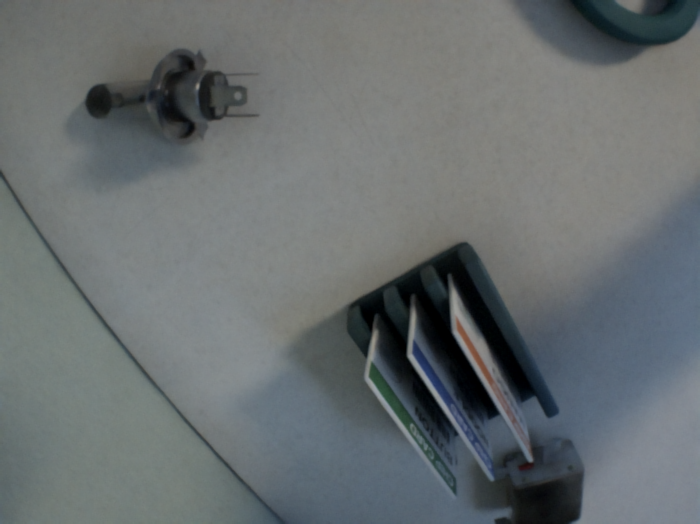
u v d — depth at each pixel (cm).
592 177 24.8
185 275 26.9
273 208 25.6
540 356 28.2
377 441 30.2
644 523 33.6
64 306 26.0
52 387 22.2
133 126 24.3
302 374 28.7
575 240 25.9
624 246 26.0
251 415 29.7
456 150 24.5
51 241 26.3
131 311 27.6
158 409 28.8
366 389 29.0
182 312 27.6
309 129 24.3
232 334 28.0
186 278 26.9
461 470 31.0
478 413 26.4
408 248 26.2
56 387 22.4
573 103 23.6
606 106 23.6
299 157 24.8
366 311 26.5
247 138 24.5
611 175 24.7
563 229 25.7
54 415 21.4
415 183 25.1
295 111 24.0
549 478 27.7
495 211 25.5
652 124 23.7
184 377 29.0
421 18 22.5
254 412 29.7
